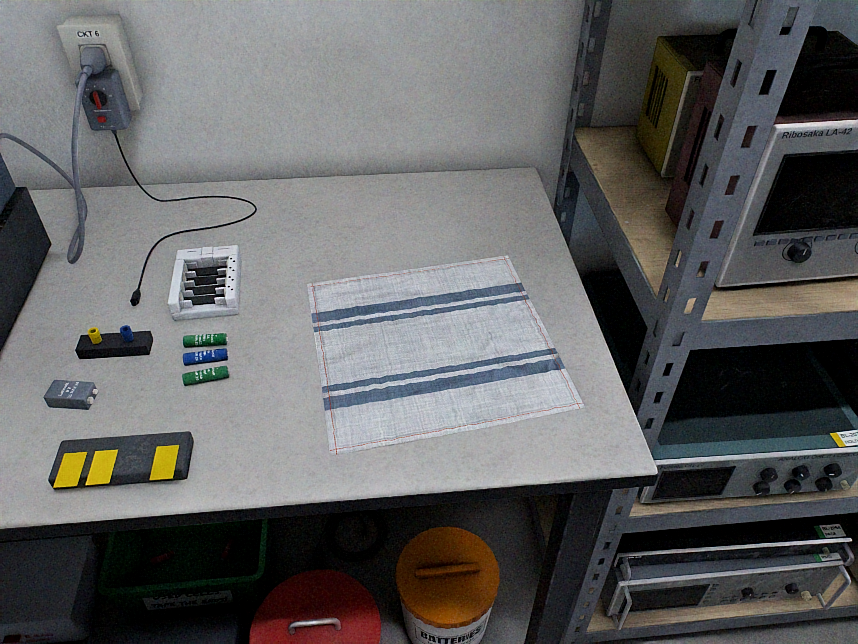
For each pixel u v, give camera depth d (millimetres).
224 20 954
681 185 875
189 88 1012
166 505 688
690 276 733
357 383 804
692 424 1048
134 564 1515
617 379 815
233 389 798
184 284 898
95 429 755
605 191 976
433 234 1017
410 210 1061
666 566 1286
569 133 1098
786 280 818
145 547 1575
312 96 1039
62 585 1395
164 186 1102
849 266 817
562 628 1033
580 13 996
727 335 805
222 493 699
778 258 792
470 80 1047
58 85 990
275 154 1096
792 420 1056
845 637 1449
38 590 1387
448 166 1142
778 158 699
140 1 927
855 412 1141
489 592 1309
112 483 700
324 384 802
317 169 1121
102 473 692
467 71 1037
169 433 730
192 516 690
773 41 568
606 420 771
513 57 1030
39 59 964
